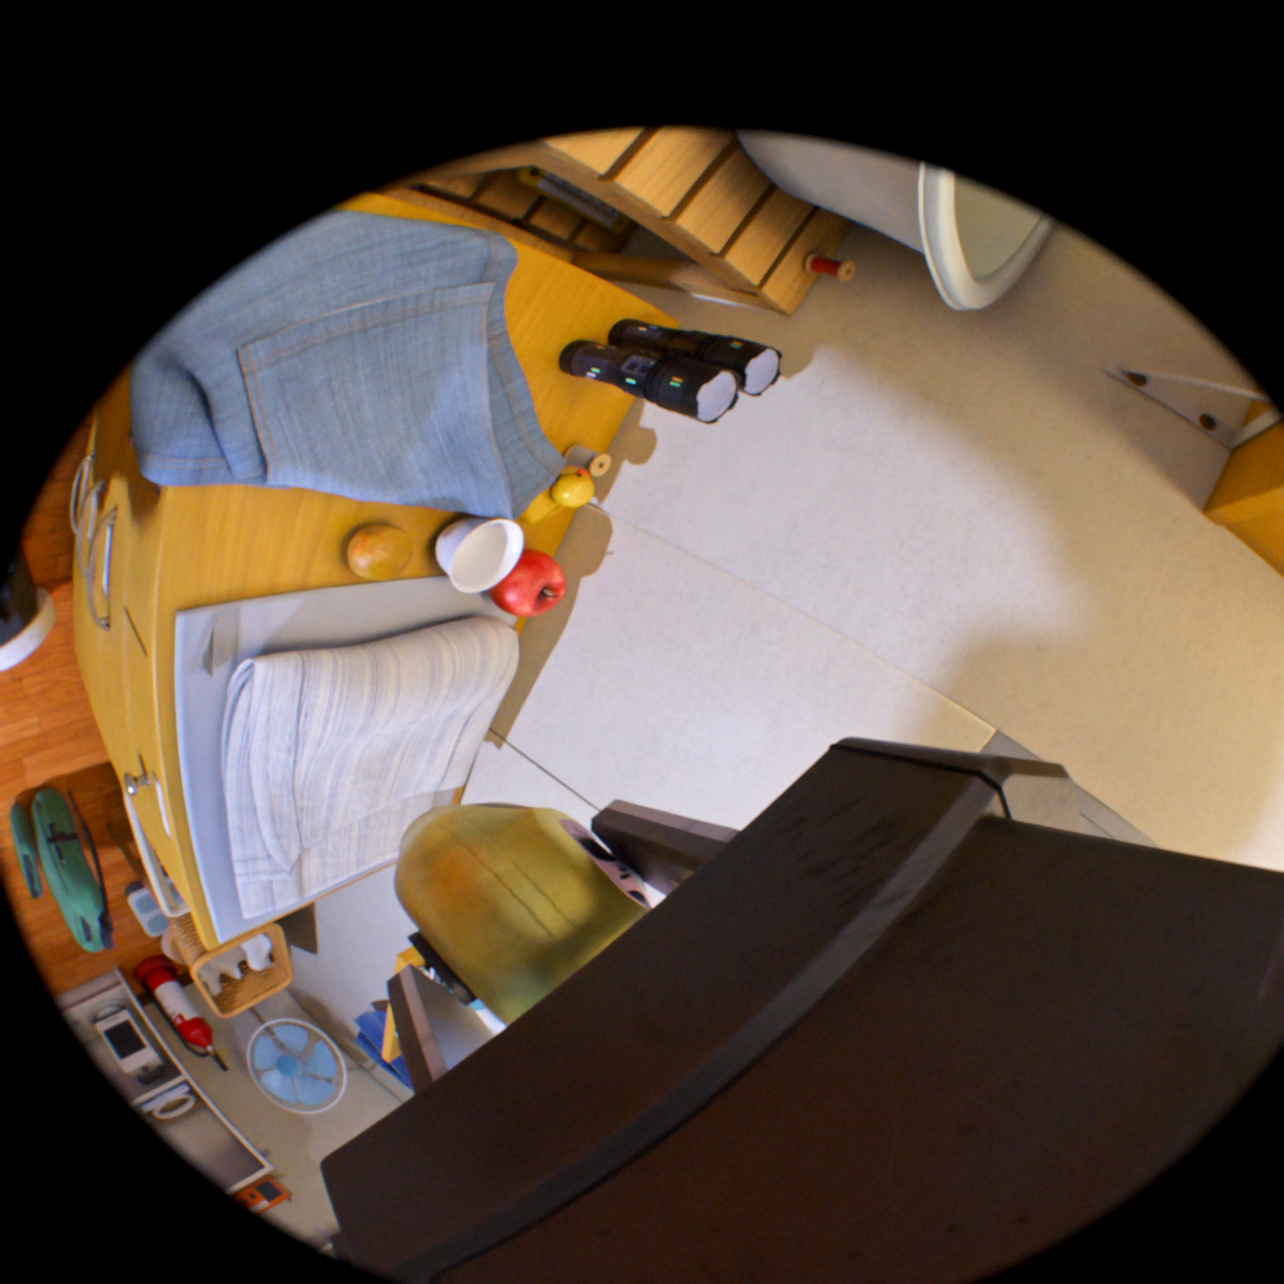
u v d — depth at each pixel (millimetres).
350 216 168
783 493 498
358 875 702
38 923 863
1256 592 322
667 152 191
